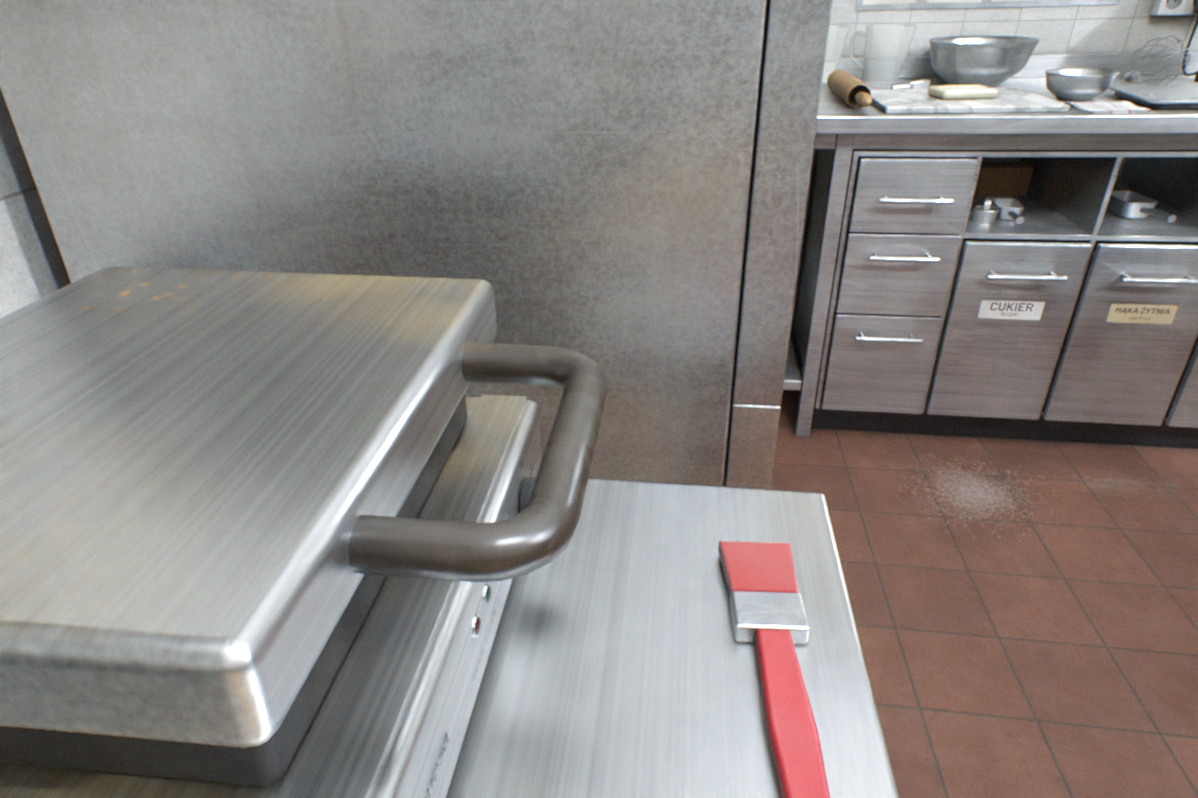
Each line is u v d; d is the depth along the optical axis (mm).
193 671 199
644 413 640
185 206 604
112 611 210
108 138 586
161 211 609
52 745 255
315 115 558
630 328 606
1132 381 2077
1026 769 1344
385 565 254
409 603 324
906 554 1828
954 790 1310
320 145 568
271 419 299
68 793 255
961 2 2275
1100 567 1785
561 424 314
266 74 549
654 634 414
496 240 585
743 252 568
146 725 211
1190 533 1888
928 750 1376
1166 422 2132
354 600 305
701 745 355
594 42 512
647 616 425
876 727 363
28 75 571
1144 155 1838
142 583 220
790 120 521
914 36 2334
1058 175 2126
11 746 258
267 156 577
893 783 339
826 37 496
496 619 389
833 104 1976
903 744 1386
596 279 590
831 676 388
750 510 507
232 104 562
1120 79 2249
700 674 390
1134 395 2095
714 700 376
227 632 203
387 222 589
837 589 442
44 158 600
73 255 637
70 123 584
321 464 271
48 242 681
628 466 667
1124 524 1919
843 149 1898
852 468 2142
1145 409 2110
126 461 275
